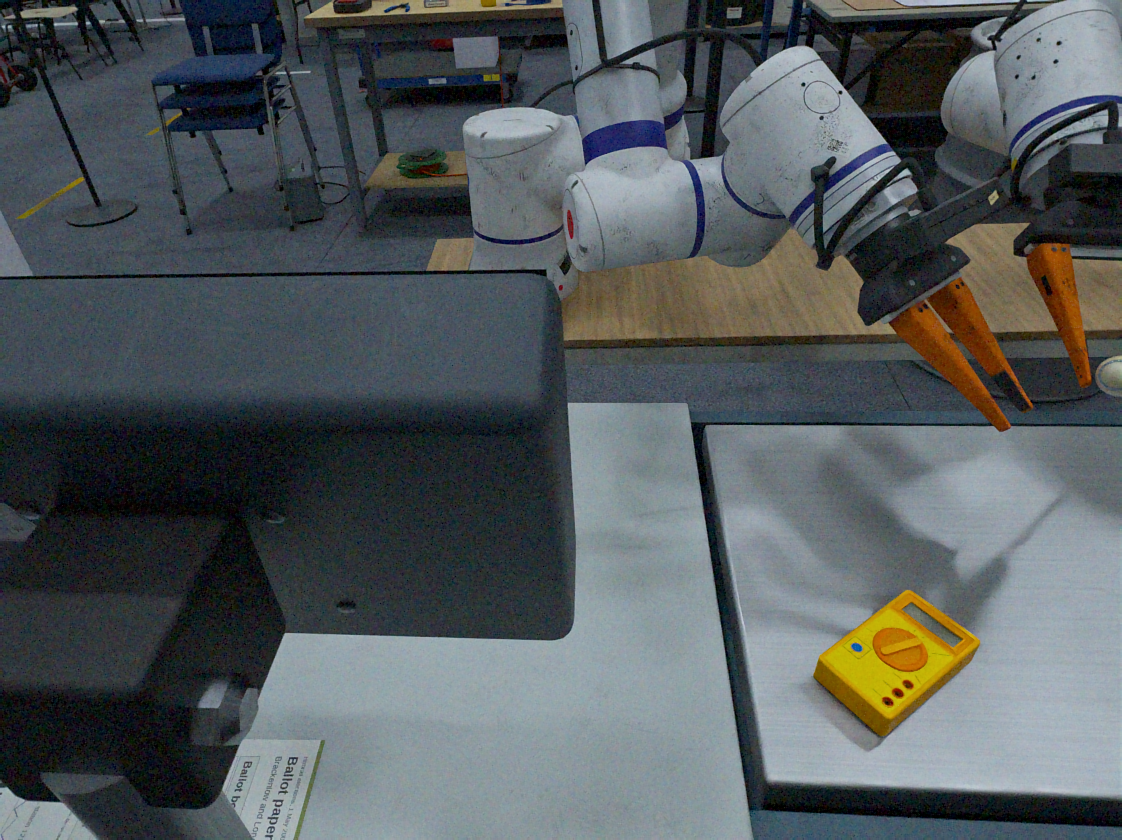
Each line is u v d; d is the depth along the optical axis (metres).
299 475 0.233
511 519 0.251
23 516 0.263
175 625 0.217
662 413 0.946
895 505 0.798
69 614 0.219
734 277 1.323
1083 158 0.595
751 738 0.626
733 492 0.825
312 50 6.352
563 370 0.247
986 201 0.602
